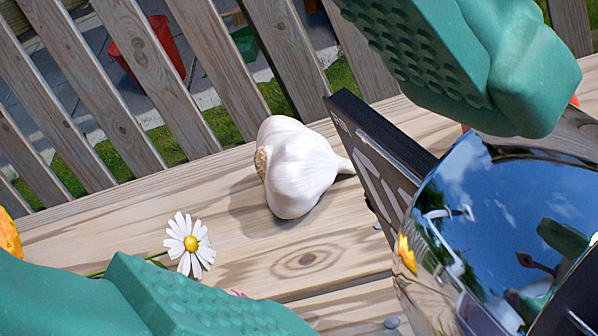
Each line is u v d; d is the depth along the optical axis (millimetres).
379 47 108
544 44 96
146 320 83
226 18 2479
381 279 378
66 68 1166
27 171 1326
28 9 1085
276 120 434
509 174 153
